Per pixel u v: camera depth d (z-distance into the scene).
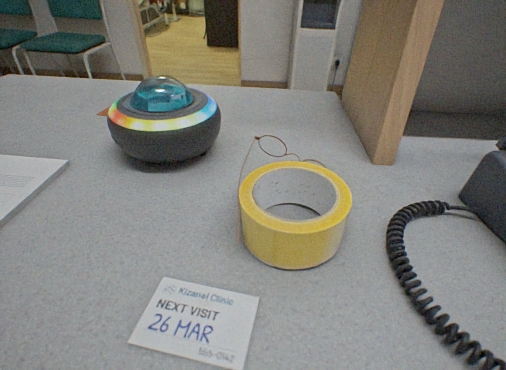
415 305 0.226
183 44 3.918
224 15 3.626
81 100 0.512
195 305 0.217
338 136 0.448
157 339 0.197
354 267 0.254
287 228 0.219
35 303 0.215
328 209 0.279
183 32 4.546
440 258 0.266
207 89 0.584
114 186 0.327
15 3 2.133
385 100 0.355
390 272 0.251
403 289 0.238
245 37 2.358
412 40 0.310
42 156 0.368
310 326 0.211
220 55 3.554
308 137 0.441
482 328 0.215
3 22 2.338
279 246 0.228
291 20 2.267
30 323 0.203
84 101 0.510
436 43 0.472
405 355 0.198
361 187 0.347
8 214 0.278
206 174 0.353
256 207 0.238
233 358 0.190
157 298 0.220
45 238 0.264
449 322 0.218
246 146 0.411
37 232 0.269
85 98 0.520
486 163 0.297
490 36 0.463
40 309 0.212
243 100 0.546
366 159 0.398
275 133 0.446
